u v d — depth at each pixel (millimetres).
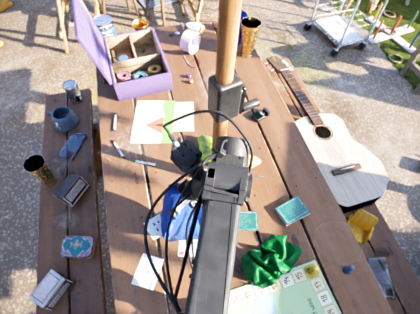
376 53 2531
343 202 1157
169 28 1398
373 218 1132
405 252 1584
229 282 356
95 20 1239
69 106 1513
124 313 740
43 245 1123
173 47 1319
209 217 393
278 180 963
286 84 1640
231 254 371
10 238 1570
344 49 2543
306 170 986
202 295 347
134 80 1076
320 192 943
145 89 1126
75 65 2338
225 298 346
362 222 1170
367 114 2131
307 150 1030
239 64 1267
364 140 1999
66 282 1012
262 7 2867
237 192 414
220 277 357
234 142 494
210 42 1345
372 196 1174
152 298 762
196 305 342
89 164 1326
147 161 989
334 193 1178
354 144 1314
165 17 2728
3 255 1519
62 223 1173
